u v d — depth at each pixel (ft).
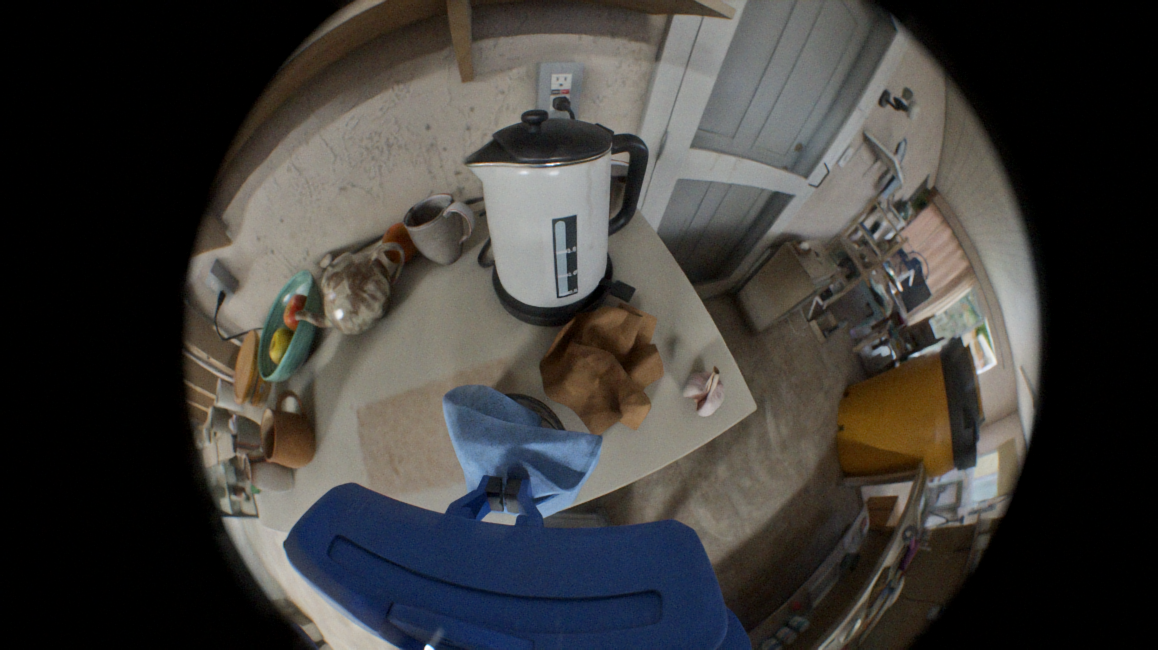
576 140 0.496
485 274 1.124
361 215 0.905
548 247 0.712
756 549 3.011
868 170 2.139
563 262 0.783
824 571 2.077
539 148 0.462
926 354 2.297
